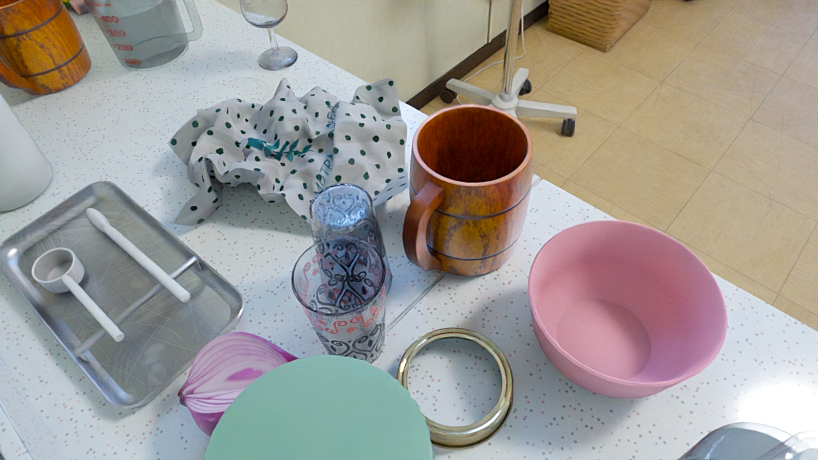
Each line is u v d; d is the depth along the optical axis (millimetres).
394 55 1592
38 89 629
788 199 1518
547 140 1709
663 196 1545
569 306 426
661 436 365
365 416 273
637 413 376
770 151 1639
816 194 1525
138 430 383
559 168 1631
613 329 412
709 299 365
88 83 649
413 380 399
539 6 2084
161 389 393
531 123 1762
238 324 434
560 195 504
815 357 394
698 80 1866
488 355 408
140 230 497
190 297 449
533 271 374
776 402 375
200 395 355
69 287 432
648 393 340
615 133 1716
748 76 1870
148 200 523
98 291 457
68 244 491
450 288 446
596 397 384
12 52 587
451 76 1868
